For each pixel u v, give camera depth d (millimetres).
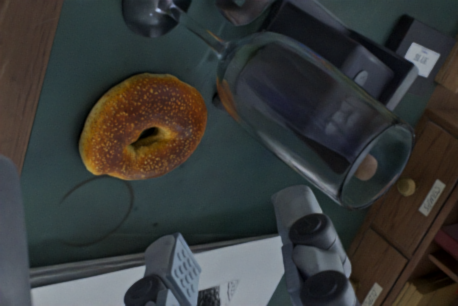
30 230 465
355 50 435
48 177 446
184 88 449
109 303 553
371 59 450
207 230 616
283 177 648
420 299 786
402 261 798
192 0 436
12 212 53
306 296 140
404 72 478
